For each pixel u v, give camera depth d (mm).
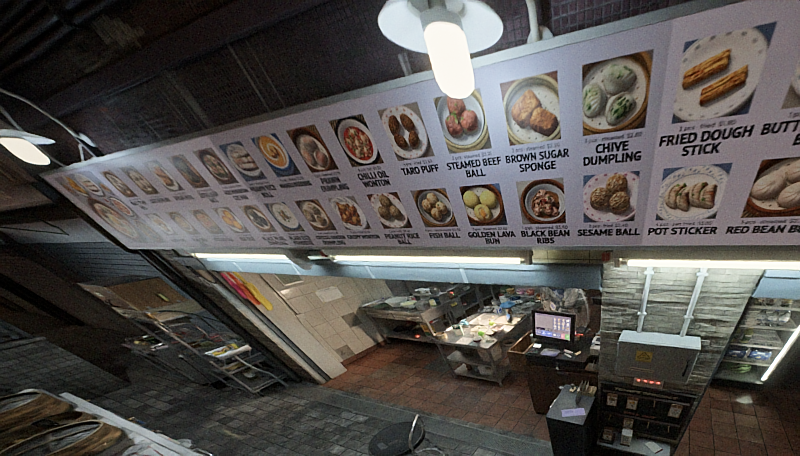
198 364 3352
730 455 2376
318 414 3178
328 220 1384
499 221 1092
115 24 1153
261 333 3088
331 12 897
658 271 1145
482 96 825
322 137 1080
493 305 4025
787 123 670
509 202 1025
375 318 4409
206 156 1343
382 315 4088
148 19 1096
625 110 746
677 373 1347
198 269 2409
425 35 638
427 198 1122
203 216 1696
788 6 559
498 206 1050
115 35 1187
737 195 798
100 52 1267
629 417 1888
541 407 2799
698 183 807
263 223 1561
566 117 797
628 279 1217
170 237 2005
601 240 1016
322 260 1747
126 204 1880
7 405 2123
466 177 1011
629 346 1323
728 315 1181
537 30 753
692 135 739
